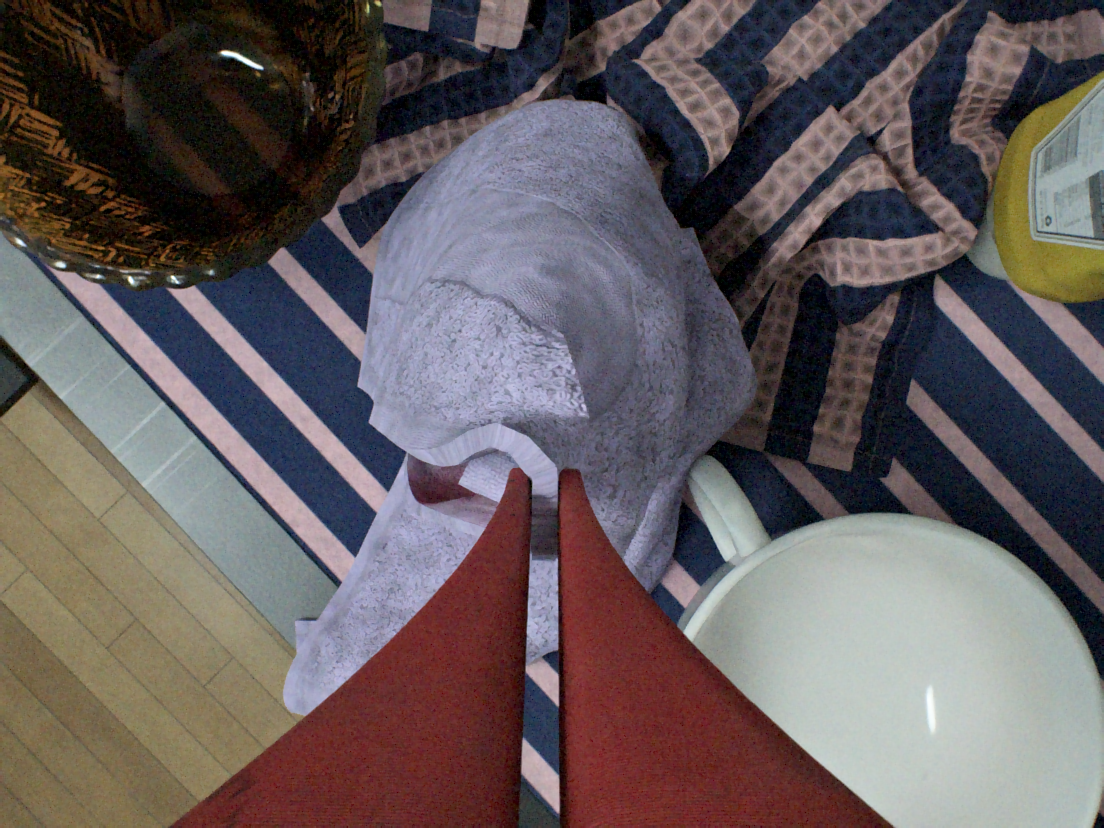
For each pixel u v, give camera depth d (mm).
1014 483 365
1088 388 366
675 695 91
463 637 101
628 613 107
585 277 185
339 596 352
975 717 338
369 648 337
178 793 1259
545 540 141
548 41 329
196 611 1263
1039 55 317
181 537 1265
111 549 1263
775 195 346
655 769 81
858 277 334
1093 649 365
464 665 96
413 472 323
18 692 1258
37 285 364
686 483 364
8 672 1259
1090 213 282
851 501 364
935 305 366
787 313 361
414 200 337
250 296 362
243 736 1262
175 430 364
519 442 148
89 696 1260
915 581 344
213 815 75
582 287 182
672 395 201
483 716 88
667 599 363
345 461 362
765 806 76
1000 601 308
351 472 362
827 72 342
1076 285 304
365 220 357
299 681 341
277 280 363
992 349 366
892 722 354
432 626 103
